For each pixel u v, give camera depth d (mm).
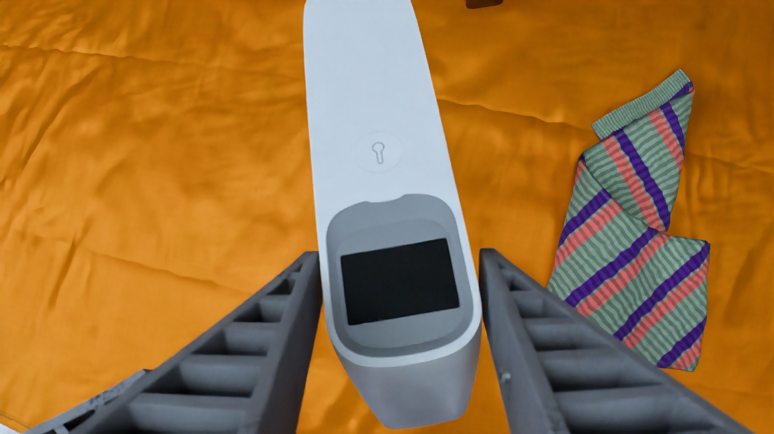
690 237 428
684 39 457
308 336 135
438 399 152
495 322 132
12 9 526
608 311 399
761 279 417
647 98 445
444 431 419
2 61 512
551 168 447
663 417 91
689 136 442
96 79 496
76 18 512
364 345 139
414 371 138
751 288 417
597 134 444
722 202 430
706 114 444
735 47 452
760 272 418
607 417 91
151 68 492
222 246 457
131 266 461
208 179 468
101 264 464
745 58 449
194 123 479
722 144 438
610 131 440
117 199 473
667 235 405
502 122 456
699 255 399
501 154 452
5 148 494
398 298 144
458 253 147
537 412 90
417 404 153
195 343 109
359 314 143
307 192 459
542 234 438
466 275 144
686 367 398
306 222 455
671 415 91
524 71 462
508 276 141
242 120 475
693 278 400
